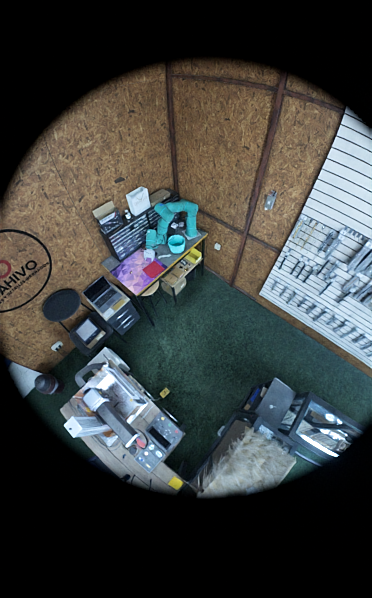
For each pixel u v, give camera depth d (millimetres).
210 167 1896
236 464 1067
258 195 1758
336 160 1156
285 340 2624
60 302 1817
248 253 2371
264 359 2468
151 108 1544
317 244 1663
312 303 2170
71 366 2284
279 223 1825
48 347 2028
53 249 1554
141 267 2071
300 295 2208
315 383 2307
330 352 2536
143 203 1972
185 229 2446
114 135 1445
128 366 2348
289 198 1599
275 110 1178
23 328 1638
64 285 1835
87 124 1224
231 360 2454
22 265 1381
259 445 1140
